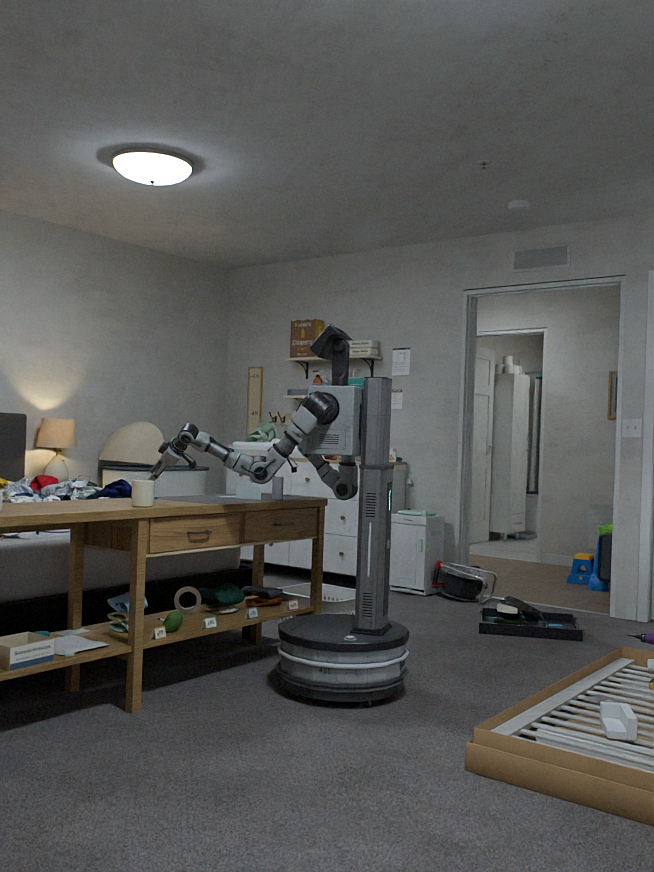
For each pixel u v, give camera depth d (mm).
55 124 3881
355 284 6270
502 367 8964
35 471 5645
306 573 6311
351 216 5288
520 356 9728
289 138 3959
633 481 4989
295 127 3817
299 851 2031
